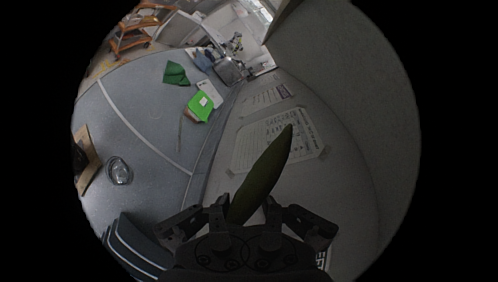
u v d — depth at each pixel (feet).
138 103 0.711
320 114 0.832
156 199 0.699
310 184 0.553
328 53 0.345
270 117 1.231
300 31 0.426
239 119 1.656
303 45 0.574
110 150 0.354
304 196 0.528
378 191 0.170
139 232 0.299
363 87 0.217
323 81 0.657
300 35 0.479
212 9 3.311
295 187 0.602
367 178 0.297
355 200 0.293
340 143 0.564
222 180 1.007
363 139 0.352
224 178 1.011
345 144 0.531
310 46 0.484
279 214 0.216
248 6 3.361
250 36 5.142
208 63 2.111
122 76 0.403
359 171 0.366
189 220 0.202
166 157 0.984
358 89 0.266
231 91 3.133
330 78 0.515
